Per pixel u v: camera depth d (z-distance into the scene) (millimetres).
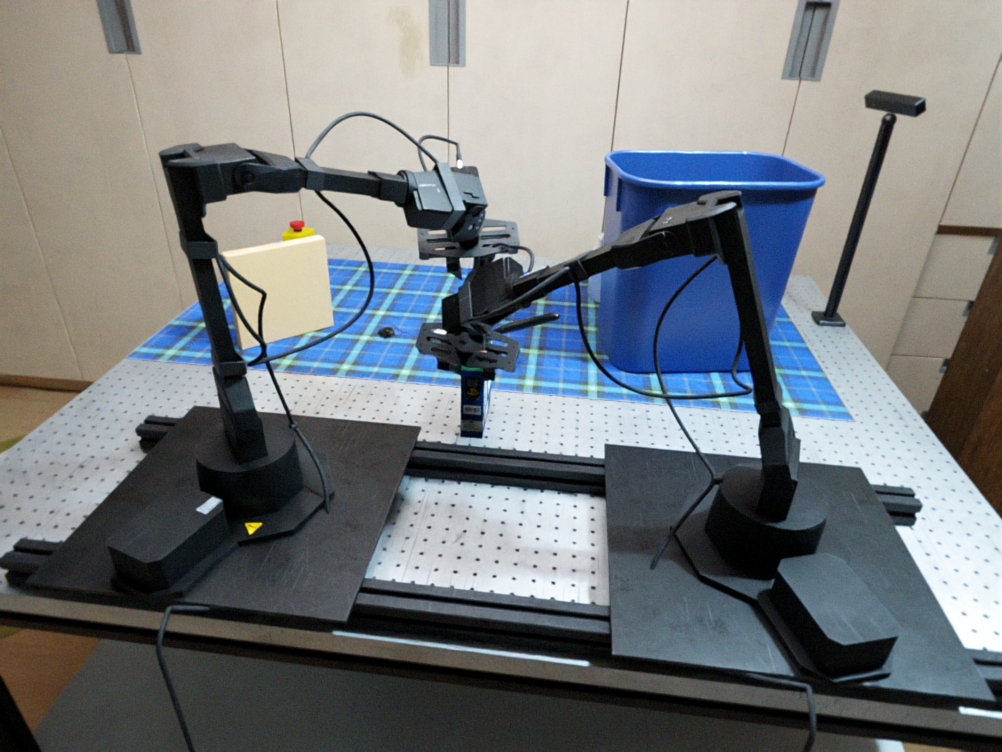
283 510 861
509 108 1783
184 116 1895
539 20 1672
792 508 780
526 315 1529
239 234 2055
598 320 1515
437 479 1010
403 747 1123
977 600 832
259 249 1287
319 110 1843
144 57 1828
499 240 983
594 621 739
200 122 1898
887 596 774
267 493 840
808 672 679
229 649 821
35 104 1928
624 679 741
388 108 1819
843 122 1706
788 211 1141
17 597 804
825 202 1808
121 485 910
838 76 1657
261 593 754
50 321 2297
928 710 704
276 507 855
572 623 736
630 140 1788
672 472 965
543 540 903
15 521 909
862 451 1101
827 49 1630
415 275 1726
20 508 935
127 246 2120
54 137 1970
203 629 791
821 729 757
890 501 931
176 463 954
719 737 1152
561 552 885
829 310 1522
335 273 1724
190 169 667
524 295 738
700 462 988
